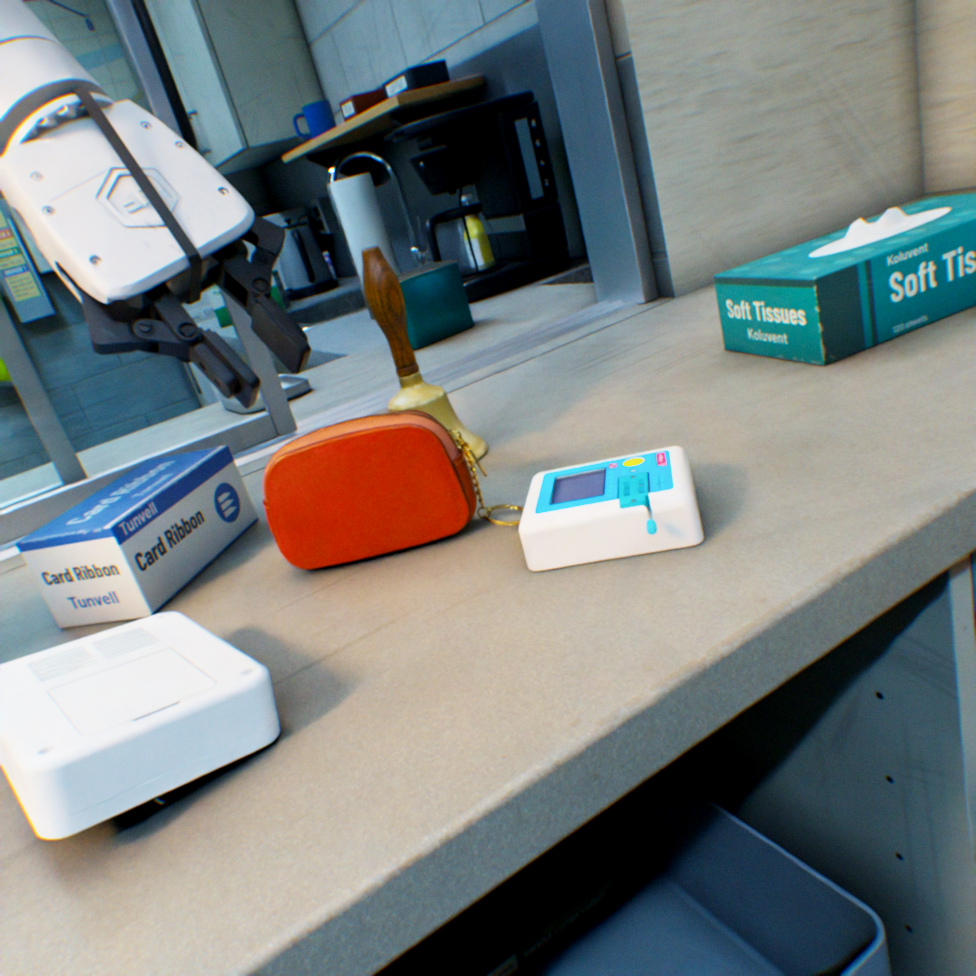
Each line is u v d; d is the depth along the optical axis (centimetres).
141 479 55.8
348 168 245.8
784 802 63.5
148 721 30.5
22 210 43.9
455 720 32.0
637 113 87.8
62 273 45.8
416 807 28.2
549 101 169.0
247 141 252.7
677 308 88.5
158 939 25.9
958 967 54.2
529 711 31.3
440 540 48.5
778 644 33.3
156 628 39.5
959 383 49.3
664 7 86.1
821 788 58.7
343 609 43.5
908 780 50.9
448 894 27.3
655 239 93.0
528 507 42.3
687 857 72.2
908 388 50.7
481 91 187.6
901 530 36.2
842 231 68.9
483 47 181.7
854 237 63.4
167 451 75.0
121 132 46.0
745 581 35.6
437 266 107.3
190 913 26.6
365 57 228.5
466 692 33.6
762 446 48.5
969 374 50.1
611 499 40.4
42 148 44.2
